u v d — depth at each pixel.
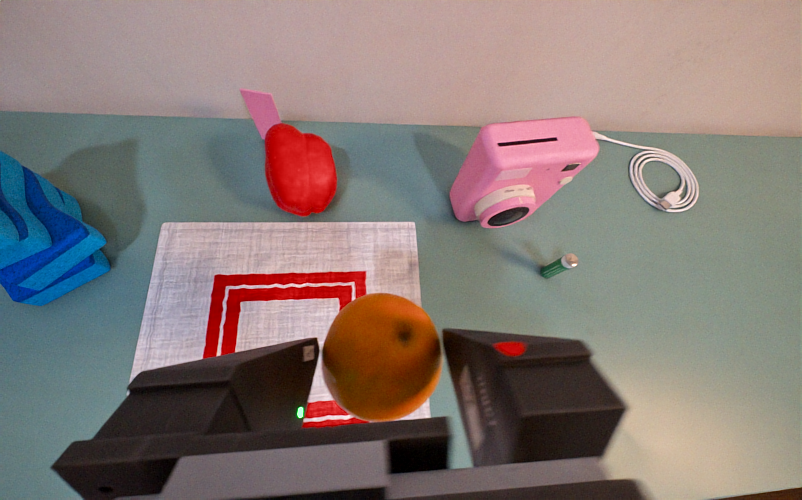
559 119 0.285
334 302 0.322
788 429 0.332
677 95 0.419
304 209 0.318
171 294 0.307
